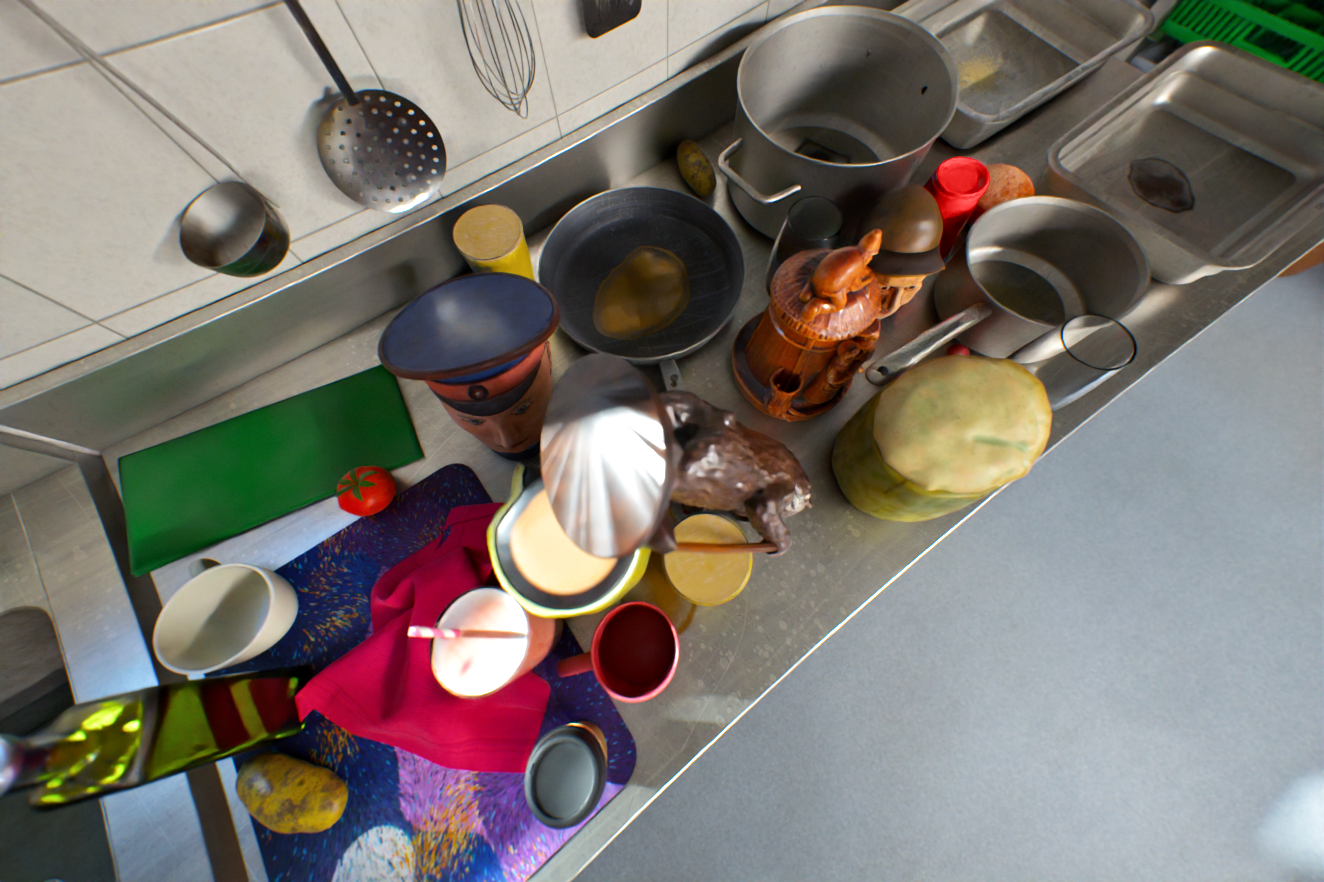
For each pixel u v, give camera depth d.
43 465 0.601
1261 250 0.637
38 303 0.506
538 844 0.476
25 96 0.412
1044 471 1.519
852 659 1.332
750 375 0.630
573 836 0.480
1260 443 1.548
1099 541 1.445
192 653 0.504
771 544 0.475
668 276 0.711
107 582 0.569
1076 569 1.417
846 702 1.296
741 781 1.236
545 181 0.689
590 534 0.324
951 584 1.401
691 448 0.385
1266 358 1.648
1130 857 1.199
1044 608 1.380
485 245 0.592
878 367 0.536
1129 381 0.649
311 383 0.656
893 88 0.732
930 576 1.409
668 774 0.496
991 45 0.876
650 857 1.187
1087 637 1.356
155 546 0.577
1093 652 1.343
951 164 0.649
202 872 0.479
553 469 0.356
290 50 0.467
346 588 0.560
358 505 0.554
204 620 0.526
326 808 0.467
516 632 0.401
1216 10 1.542
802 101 0.792
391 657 0.523
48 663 0.659
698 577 0.450
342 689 0.513
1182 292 0.696
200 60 0.442
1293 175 0.759
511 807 0.486
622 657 0.529
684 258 0.723
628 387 0.327
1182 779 1.252
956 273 0.635
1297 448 1.542
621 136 0.712
